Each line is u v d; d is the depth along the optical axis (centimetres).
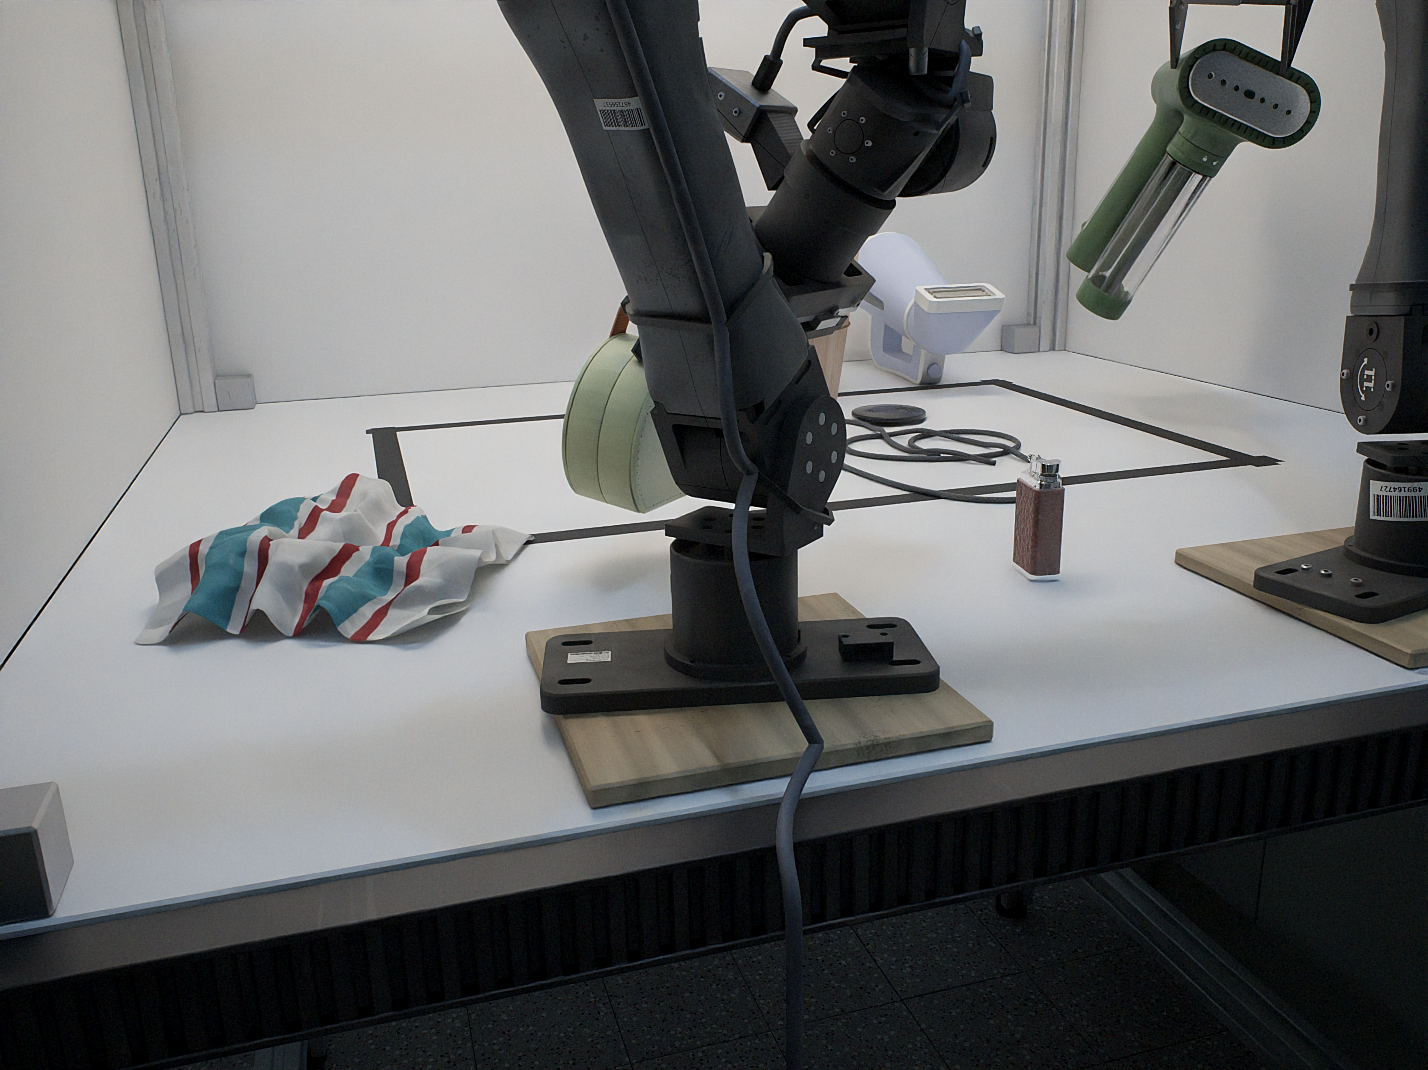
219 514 93.1
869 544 81.4
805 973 177.1
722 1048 162.2
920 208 158.2
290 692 59.9
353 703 58.4
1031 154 160.7
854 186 61.2
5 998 39.1
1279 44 122.6
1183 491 92.6
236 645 66.3
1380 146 66.5
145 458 111.5
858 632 57.9
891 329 151.2
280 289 138.1
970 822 48.3
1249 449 105.7
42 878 41.3
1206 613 67.3
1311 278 121.8
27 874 41.1
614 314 150.2
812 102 150.2
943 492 92.1
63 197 90.2
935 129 60.6
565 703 54.1
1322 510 86.6
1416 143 63.7
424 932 42.9
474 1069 159.6
